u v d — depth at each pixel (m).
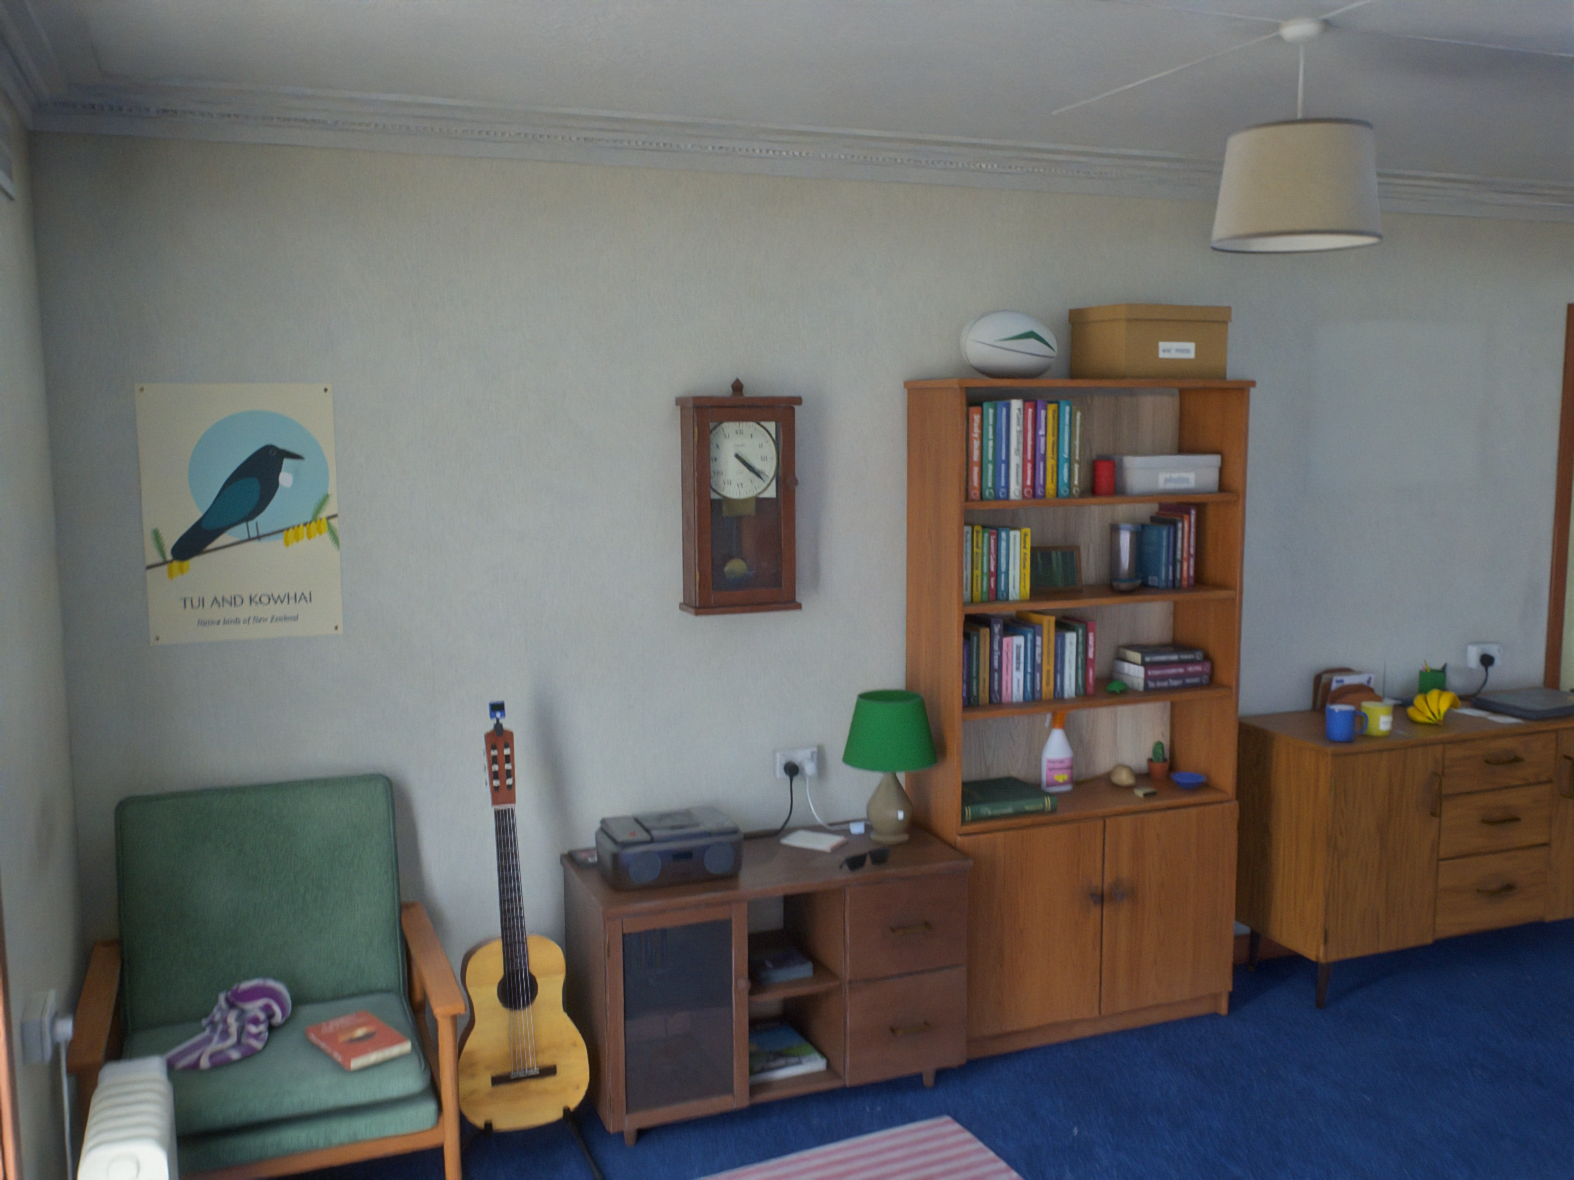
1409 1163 3.337
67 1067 2.595
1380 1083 3.732
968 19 2.579
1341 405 4.448
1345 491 4.493
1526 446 4.754
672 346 3.636
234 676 3.340
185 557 3.269
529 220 3.467
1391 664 4.647
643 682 3.712
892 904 3.545
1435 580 4.675
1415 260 4.489
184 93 3.080
